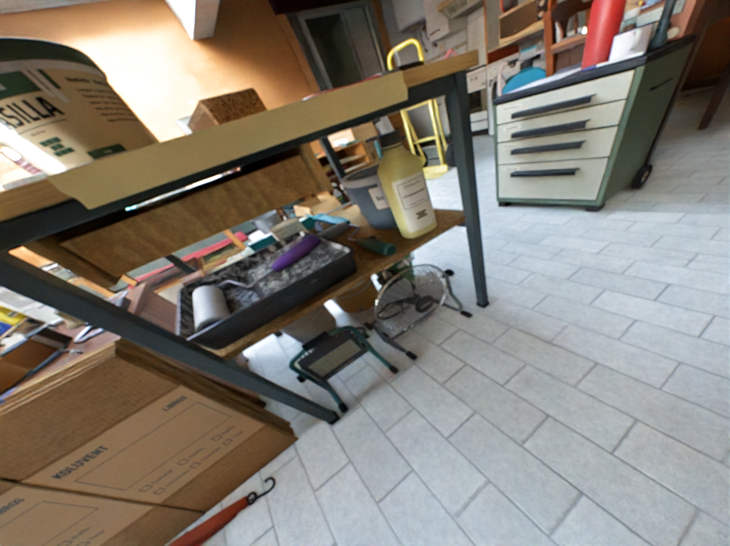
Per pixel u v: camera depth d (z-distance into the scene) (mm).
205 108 237
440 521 428
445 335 756
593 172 951
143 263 295
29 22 1863
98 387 381
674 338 558
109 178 215
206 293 496
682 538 344
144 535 489
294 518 493
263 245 728
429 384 641
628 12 744
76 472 397
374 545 428
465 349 695
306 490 526
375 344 810
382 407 627
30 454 361
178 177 239
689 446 414
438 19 2831
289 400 495
